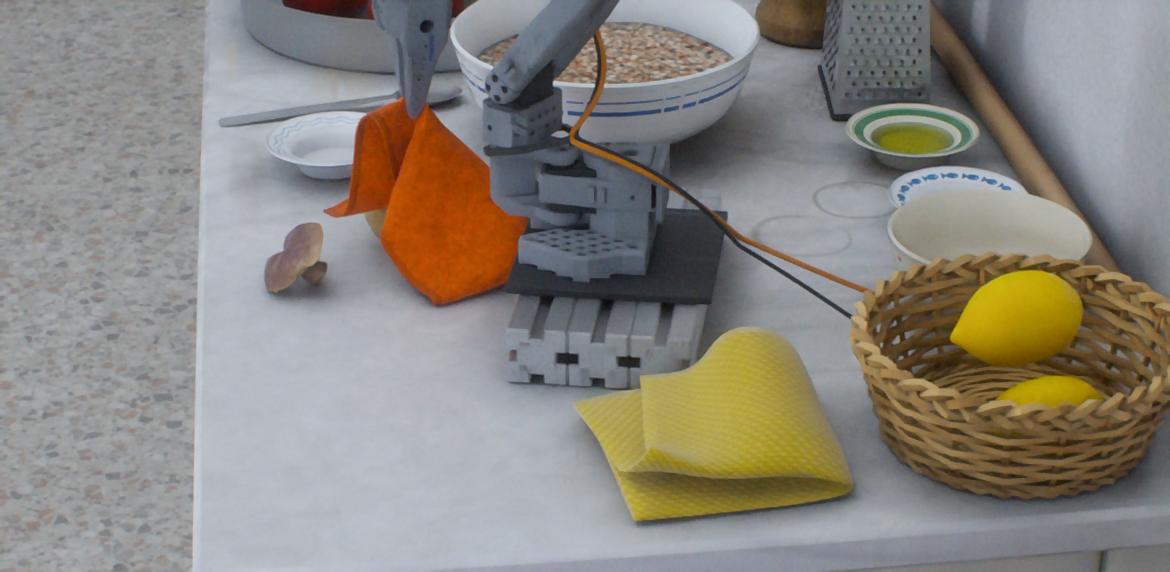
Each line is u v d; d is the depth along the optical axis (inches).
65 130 161.38
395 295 71.28
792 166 79.02
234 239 74.50
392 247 71.35
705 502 60.97
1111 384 65.77
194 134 160.64
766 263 68.55
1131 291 65.14
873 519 60.77
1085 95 75.00
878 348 62.02
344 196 77.13
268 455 63.49
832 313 70.26
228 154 79.96
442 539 60.05
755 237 74.53
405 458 63.37
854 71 81.54
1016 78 82.20
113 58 172.35
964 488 61.80
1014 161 77.94
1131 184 71.26
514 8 82.84
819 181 78.02
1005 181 75.81
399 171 71.67
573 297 67.65
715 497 61.15
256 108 83.25
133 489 122.38
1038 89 79.81
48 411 129.14
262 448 63.79
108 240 146.99
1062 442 60.20
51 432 127.23
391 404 65.80
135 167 156.17
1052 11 77.75
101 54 173.03
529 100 68.12
